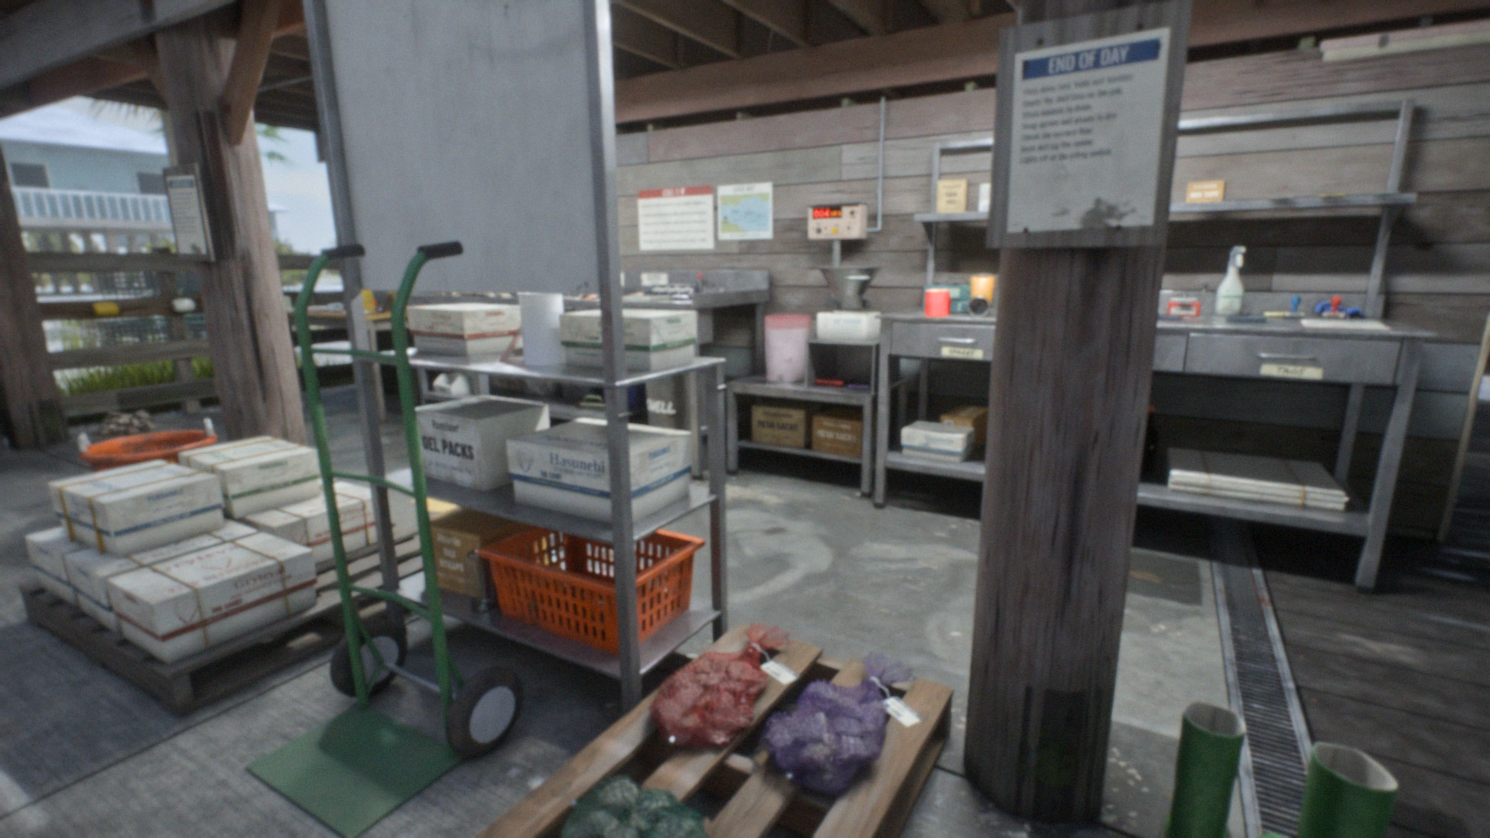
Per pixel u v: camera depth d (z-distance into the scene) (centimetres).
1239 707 176.6
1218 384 303.0
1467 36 244.3
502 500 183.2
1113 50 106.8
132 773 156.1
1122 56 106.3
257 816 143.6
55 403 446.9
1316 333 225.4
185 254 270.9
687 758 141.4
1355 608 225.3
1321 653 199.8
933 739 162.5
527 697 182.4
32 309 433.6
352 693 177.8
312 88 455.3
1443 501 273.2
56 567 206.7
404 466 392.5
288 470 240.7
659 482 172.9
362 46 170.8
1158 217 108.1
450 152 162.5
